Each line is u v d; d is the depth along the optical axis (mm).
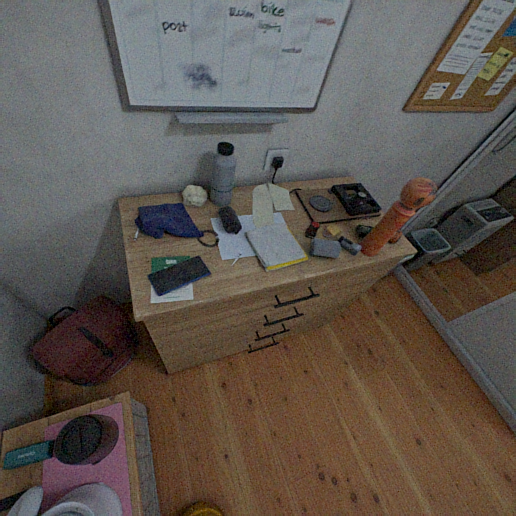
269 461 1199
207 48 611
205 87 678
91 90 612
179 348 989
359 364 1542
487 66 932
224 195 871
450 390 1546
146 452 1020
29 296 1139
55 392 1211
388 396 1463
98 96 626
